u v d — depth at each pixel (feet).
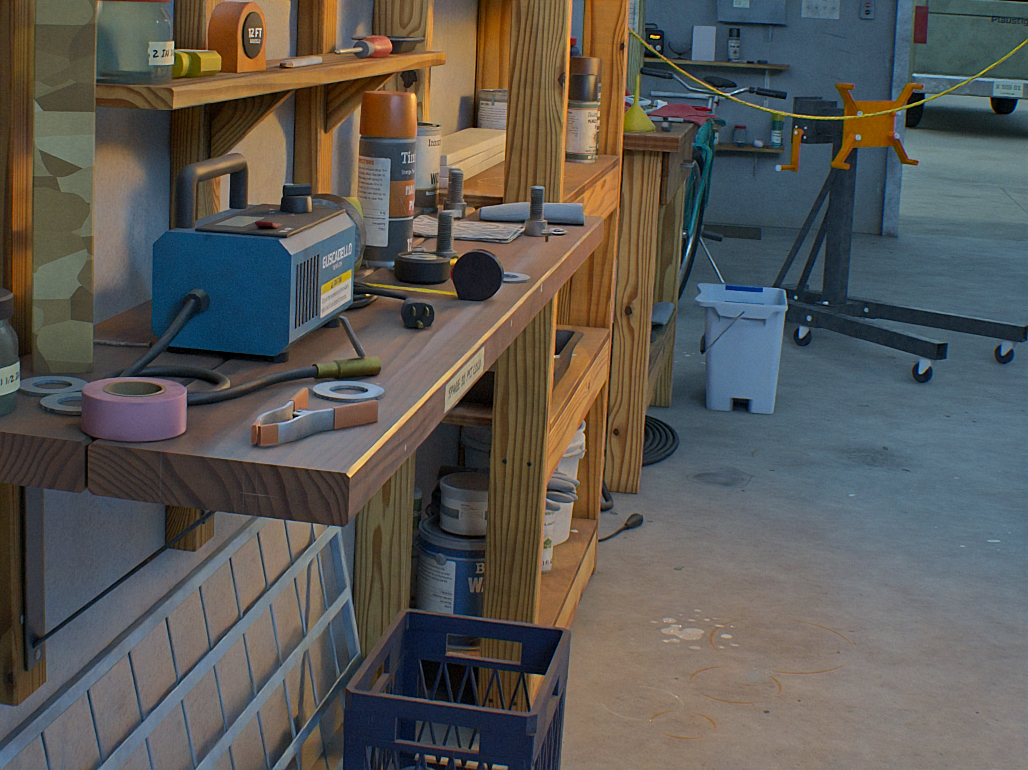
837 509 13.037
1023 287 23.950
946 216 32.074
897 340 17.817
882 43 28.741
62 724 5.337
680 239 15.992
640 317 13.152
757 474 13.992
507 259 6.555
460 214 7.640
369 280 5.983
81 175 4.349
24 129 4.533
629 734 8.897
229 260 4.592
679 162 14.208
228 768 7.073
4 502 4.621
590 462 11.338
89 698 5.410
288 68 5.876
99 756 5.657
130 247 5.649
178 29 5.859
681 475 13.920
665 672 9.760
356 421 3.995
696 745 8.763
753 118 29.539
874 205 29.156
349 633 8.152
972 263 26.121
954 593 11.125
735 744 8.775
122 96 4.649
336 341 4.937
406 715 7.175
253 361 4.638
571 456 10.680
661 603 10.913
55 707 5.147
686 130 13.400
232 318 4.613
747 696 9.414
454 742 8.763
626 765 8.518
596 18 10.924
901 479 13.901
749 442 15.018
